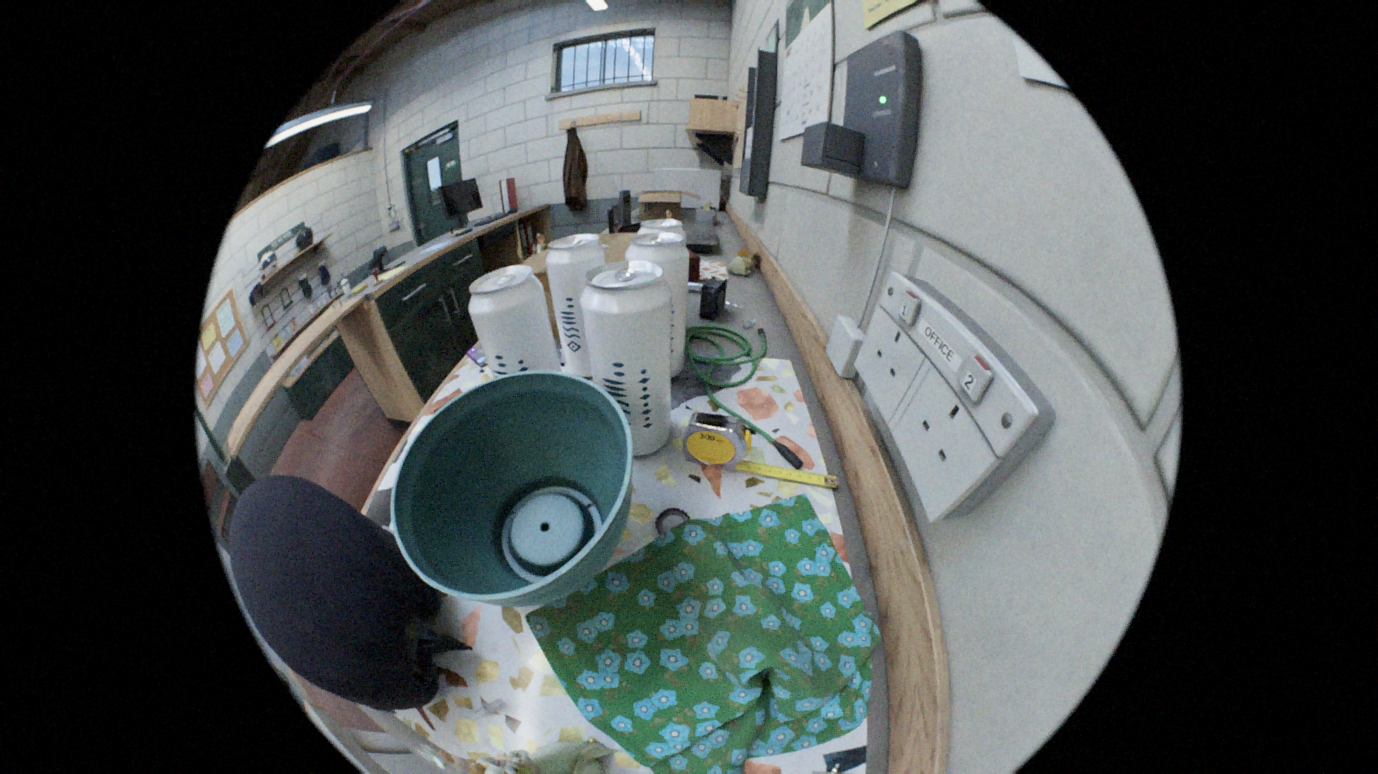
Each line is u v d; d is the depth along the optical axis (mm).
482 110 1431
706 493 261
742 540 227
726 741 104
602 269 208
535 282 211
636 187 2170
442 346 1302
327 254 1267
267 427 731
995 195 85
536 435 234
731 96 1323
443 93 1126
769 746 103
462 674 117
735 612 167
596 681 139
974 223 112
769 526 235
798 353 436
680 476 273
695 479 271
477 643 141
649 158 1990
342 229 1366
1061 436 65
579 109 1625
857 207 268
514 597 98
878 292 248
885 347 186
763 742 106
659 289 192
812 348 384
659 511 246
